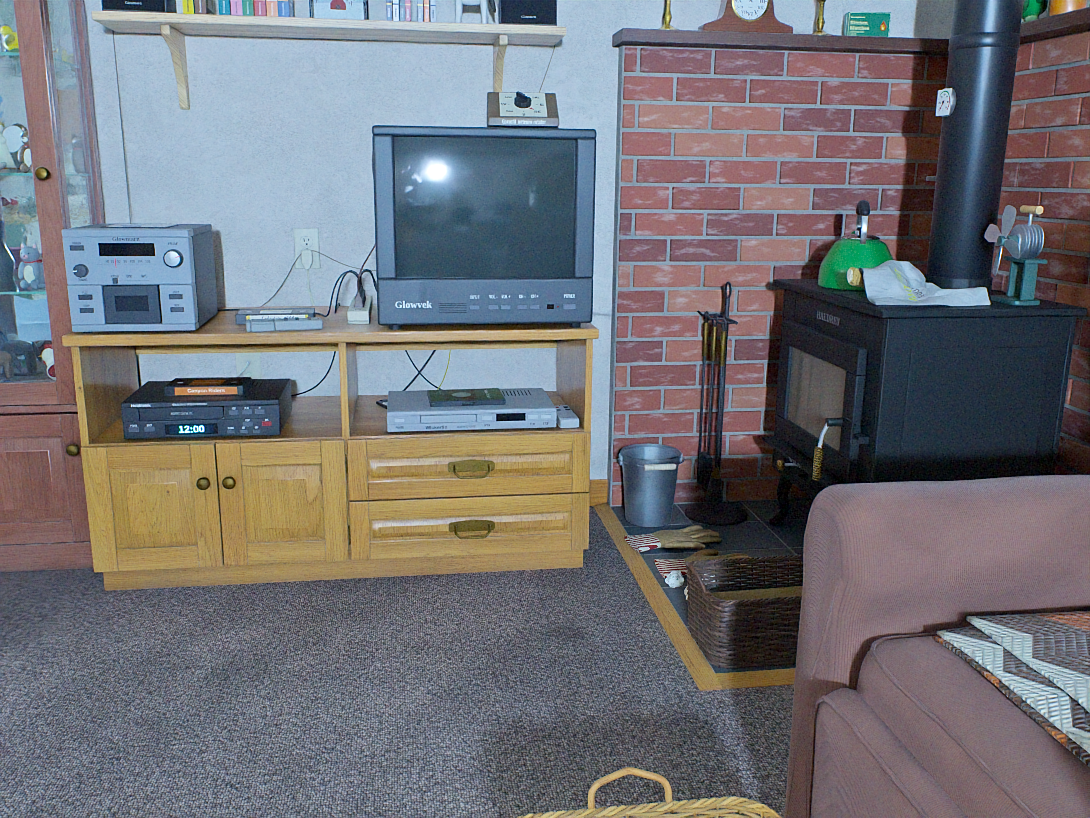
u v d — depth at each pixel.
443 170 2.212
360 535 2.368
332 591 2.368
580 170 2.250
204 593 2.349
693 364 2.895
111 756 1.691
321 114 2.626
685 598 2.326
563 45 2.677
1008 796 0.893
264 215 2.666
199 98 2.572
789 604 1.969
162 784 1.616
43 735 1.752
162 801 1.572
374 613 2.252
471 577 2.459
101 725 1.786
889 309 2.091
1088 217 2.293
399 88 2.640
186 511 2.296
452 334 2.283
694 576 2.067
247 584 2.403
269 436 2.319
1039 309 2.137
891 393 2.153
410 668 2.004
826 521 1.231
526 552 2.497
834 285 2.457
